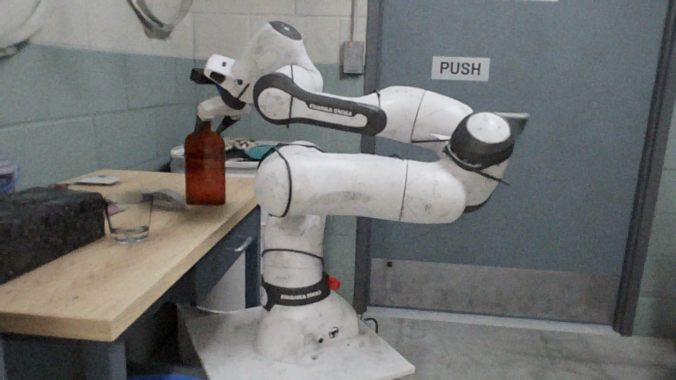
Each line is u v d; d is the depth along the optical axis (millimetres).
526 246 2352
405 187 814
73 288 706
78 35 1421
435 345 2185
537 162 2263
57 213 803
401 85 2252
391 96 927
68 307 650
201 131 1111
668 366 2089
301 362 872
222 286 1763
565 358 2120
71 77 1401
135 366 1614
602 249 2318
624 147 2210
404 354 2104
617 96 2167
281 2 2174
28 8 1221
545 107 2208
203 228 998
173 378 1513
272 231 881
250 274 1486
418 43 2205
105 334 627
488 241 2366
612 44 2124
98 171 1507
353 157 834
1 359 576
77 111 1437
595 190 2263
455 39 2186
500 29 2157
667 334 2315
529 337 2284
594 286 2358
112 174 1472
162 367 1614
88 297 680
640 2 2078
